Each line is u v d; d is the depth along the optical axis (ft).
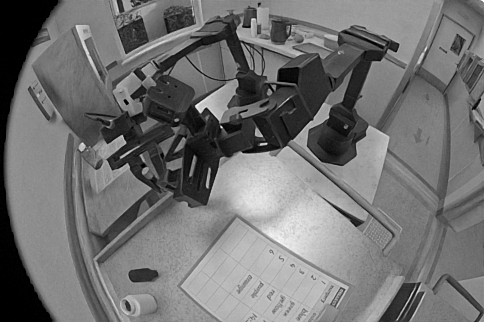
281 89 0.660
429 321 0.684
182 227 1.169
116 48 2.811
